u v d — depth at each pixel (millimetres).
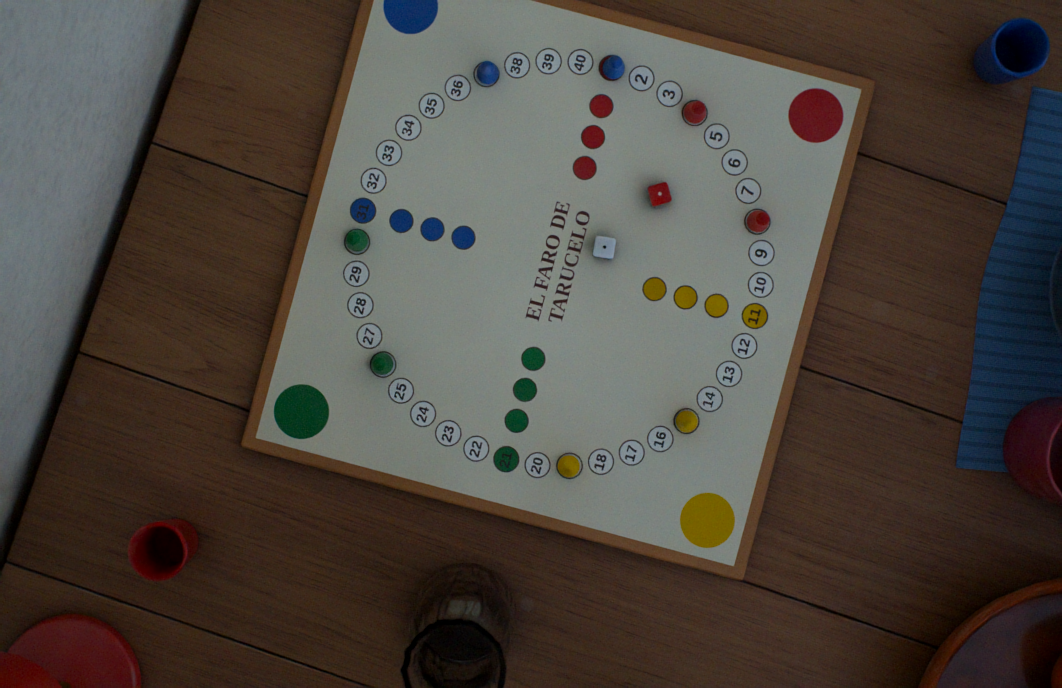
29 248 1013
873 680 1163
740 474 1151
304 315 1151
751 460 1151
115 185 1153
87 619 1150
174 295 1163
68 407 1162
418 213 1152
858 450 1164
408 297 1151
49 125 972
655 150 1153
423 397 1151
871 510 1164
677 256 1152
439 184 1152
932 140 1166
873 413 1164
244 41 1164
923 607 1164
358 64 1152
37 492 1161
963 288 1165
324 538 1162
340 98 1152
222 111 1164
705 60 1153
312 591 1162
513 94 1152
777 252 1152
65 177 1036
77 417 1162
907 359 1165
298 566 1162
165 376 1162
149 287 1163
